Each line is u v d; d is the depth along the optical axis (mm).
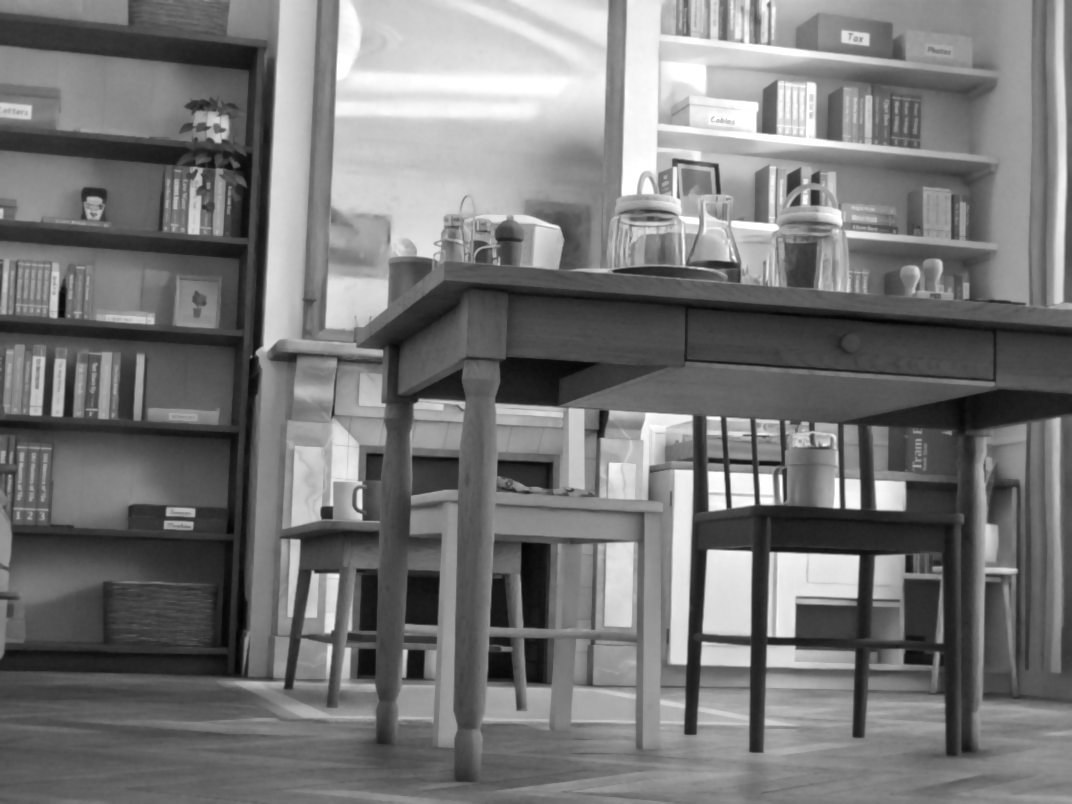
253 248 6070
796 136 6693
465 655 2728
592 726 4040
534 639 6265
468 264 2738
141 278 6248
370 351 5824
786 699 5557
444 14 6251
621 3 6382
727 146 6737
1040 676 6346
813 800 2613
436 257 6167
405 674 6172
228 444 6269
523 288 2773
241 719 3899
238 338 6084
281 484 5891
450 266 2731
